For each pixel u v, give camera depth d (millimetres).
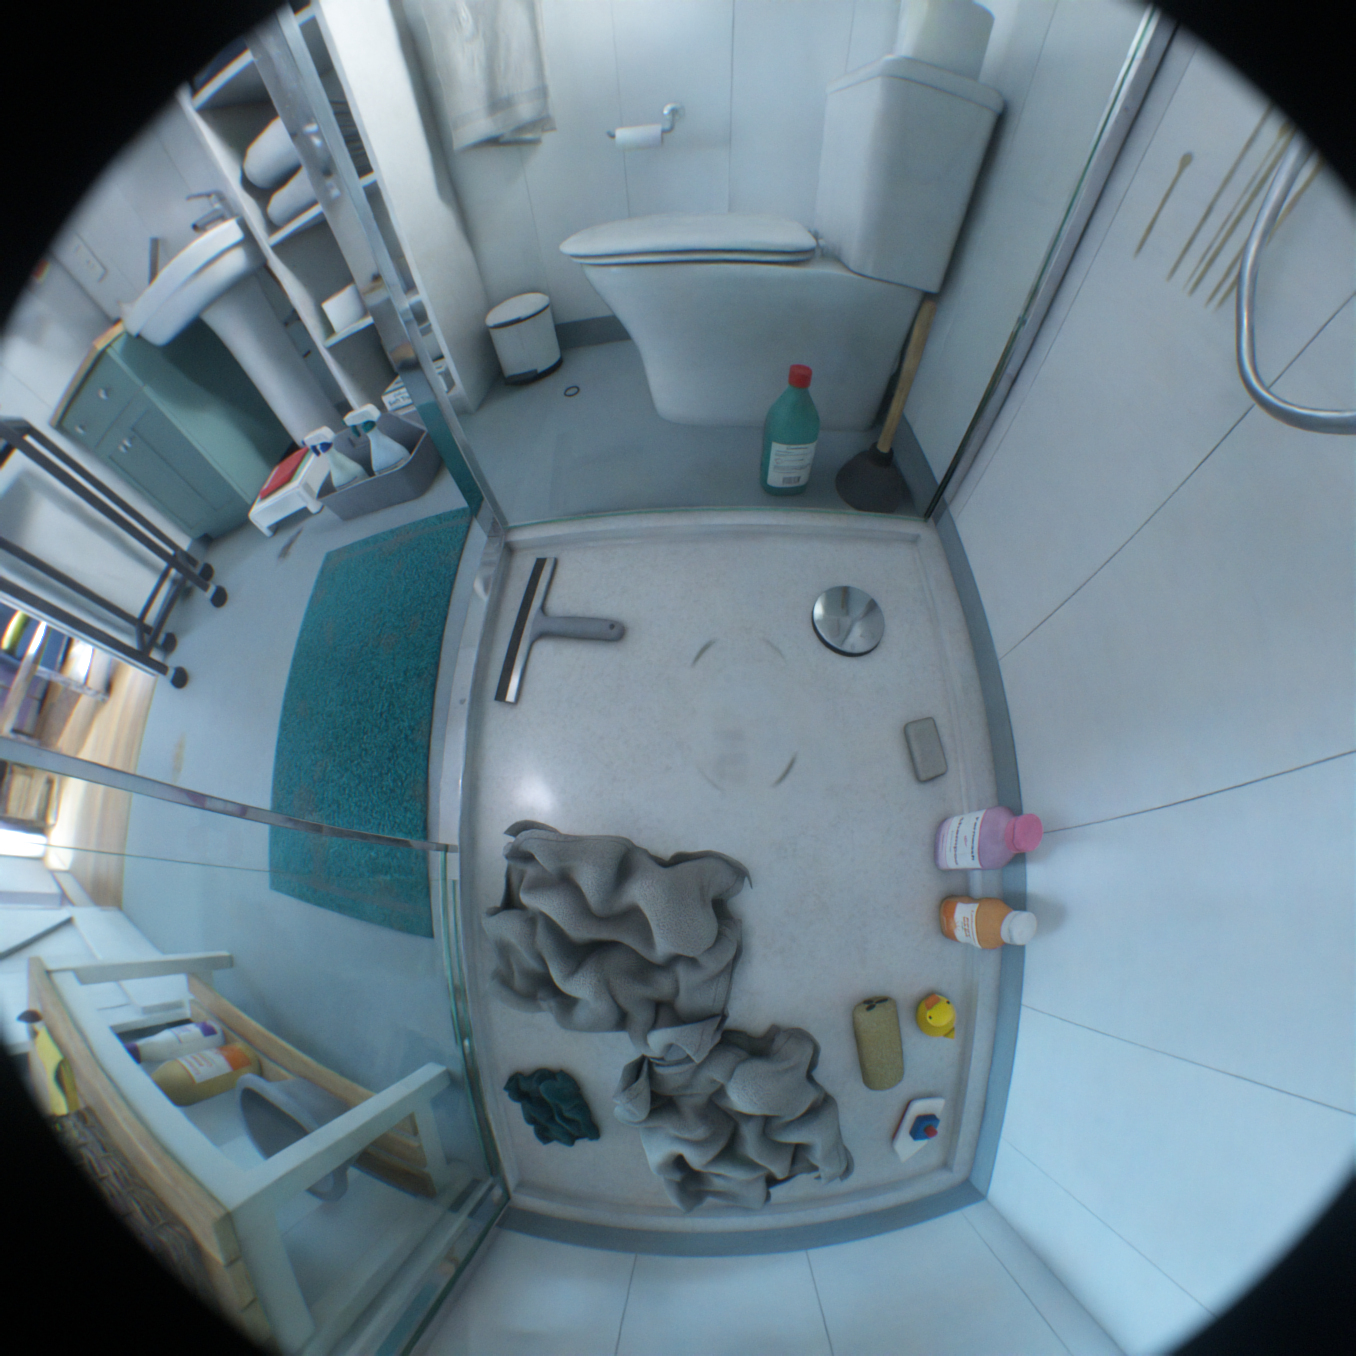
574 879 501
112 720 552
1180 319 121
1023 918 349
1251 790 139
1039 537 430
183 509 612
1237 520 141
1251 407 96
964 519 612
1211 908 154
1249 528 131
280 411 627
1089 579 350
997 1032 409
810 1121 353
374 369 754
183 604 744
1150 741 265
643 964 479
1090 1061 223
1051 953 359
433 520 764
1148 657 269
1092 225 146
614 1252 229
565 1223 271
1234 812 153
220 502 685
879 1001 450
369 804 561
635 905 472
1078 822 366
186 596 756
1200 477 167
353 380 686
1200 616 198
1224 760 171
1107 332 207
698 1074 395
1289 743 108
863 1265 188
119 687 609
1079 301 221
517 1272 156
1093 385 259
